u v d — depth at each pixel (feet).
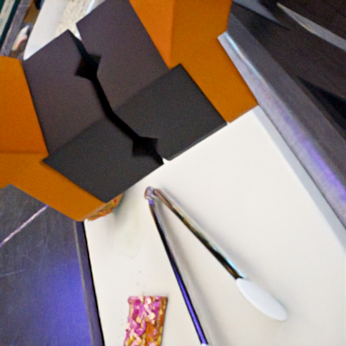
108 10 0.231
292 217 1.145
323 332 0.974
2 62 0.235
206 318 1.323
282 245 1.149
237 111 0.233
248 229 1.272
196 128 0.232
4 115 0.212
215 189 1.448
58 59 0.233
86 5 2.612
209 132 0.238
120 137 0.219
